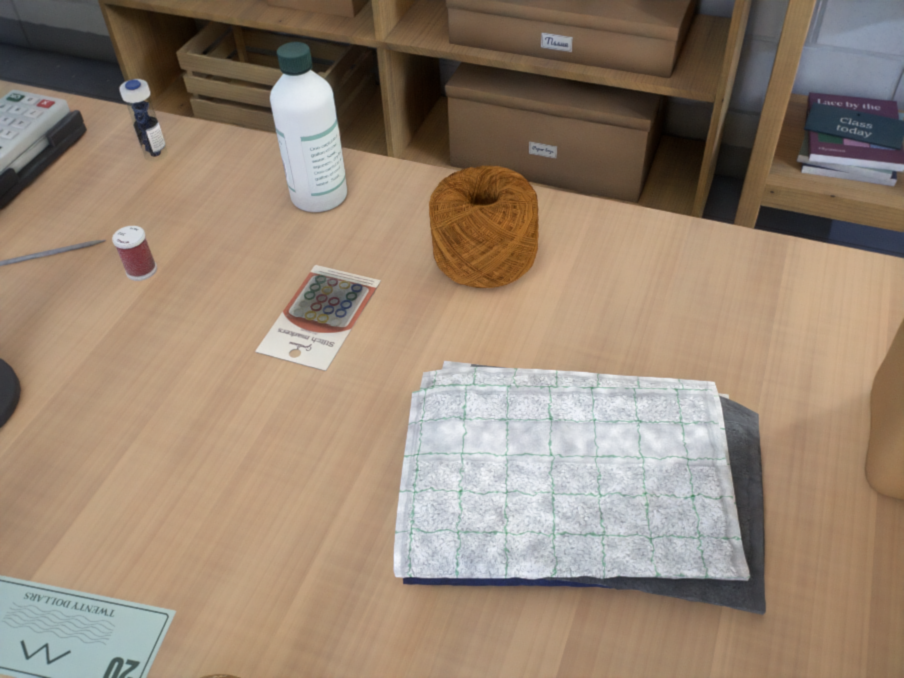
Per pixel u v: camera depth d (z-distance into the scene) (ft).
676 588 1.992
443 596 2.085
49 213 3.110
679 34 6.210
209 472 2.345
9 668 2.000
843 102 6.683
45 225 3.065
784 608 2.037
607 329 2.646
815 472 2.283
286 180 3.193
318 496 2.283
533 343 2.618
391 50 7.114
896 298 2.693
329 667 1.979
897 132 6.375
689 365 2.541
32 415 2.496
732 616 2.028
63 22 9.525
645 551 2.031
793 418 2.401
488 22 6.598
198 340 2.671
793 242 2.879
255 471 2.342
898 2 6.482
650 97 6.897
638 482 2.160
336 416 2.458
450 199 2.662
